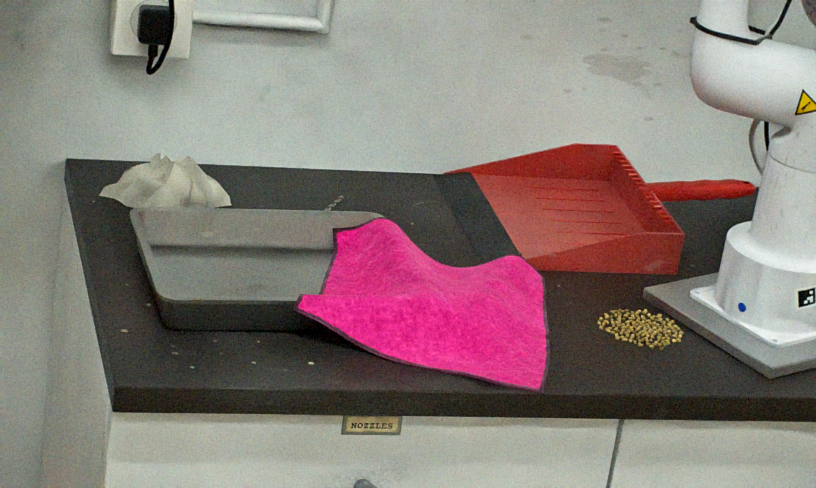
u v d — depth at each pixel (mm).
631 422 2218
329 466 2164
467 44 2572
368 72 2560
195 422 2111
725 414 2213
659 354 2267
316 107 2565
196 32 2494
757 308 2303
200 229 2334
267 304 2171
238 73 2526
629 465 2240
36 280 2582
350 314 2179
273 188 2509
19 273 2573
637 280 2422
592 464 2229
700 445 2248
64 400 2443
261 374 2111
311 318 2164
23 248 2561
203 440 2121
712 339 2304
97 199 2417
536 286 2351
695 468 2258
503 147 2638
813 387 2248
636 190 2570
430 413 2139
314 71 2545
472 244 2445
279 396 2095
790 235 2287
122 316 2179
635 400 2183
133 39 2446
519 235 2475
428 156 2622
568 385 2178
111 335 2140
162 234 2325
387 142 2603
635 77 2636
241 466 2142
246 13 2483
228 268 2299
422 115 2598
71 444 2367
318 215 2364
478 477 2207
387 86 2572
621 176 2619
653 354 2265
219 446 2128
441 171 2634
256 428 2128
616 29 2604
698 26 2249
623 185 2612
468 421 2176
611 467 2244
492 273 2336
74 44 2470
